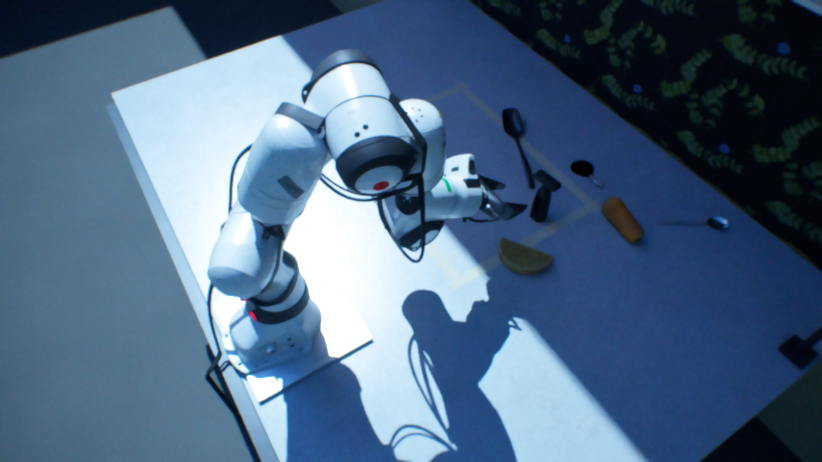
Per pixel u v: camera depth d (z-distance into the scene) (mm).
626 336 1230
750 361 1190
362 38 1950
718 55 1327
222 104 1737
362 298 1298
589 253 1370
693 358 1196
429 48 1909
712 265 1344
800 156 1253
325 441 1096
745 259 1354
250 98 1753
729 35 1280
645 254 1366
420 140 798
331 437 1101
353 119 727
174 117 1701
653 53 1482
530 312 1270
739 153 1398
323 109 758
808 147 1229
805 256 1444
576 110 1701
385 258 1367
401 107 781
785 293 1293
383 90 763
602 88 1709
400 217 1075
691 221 1429
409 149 756
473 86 1778
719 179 1484
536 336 1233
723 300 1284
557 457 1073
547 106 1714
